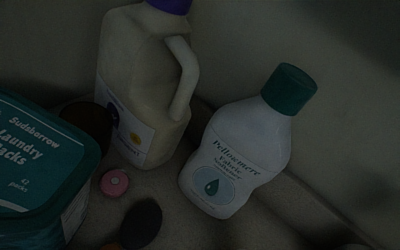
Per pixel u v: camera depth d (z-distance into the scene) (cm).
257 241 39.0
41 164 18.9
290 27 31.3
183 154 46.0
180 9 26.7
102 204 33.1
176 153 45.5
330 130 34.1
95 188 34.4
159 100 33.9
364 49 27.2
